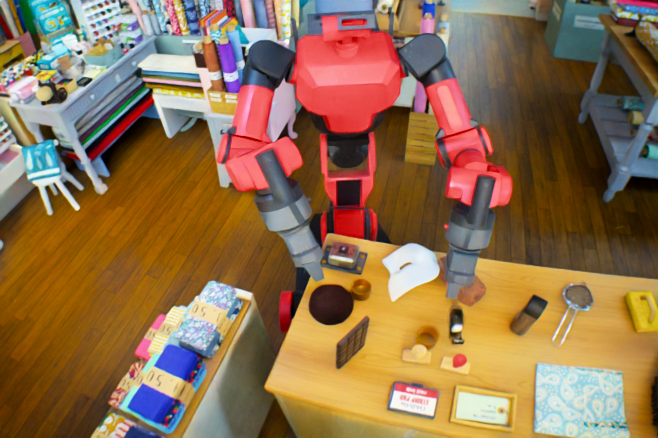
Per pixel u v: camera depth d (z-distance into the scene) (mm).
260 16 2707
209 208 2444
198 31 2957
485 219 677
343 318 898
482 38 3889
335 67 1011
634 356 674
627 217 1884
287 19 2653
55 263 2173
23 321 1845
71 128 2325
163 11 2924
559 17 3270
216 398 894
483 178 670
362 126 1142
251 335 1070
